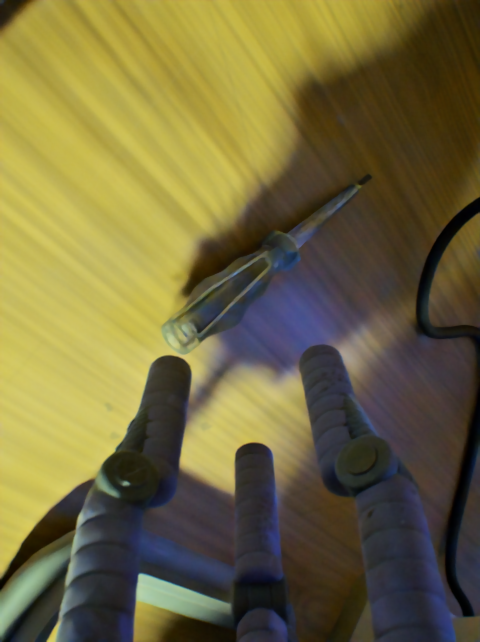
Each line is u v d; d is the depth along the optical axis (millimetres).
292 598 260
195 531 218
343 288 259
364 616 278
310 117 233
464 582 373
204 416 214
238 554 149
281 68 220
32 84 160
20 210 162
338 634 280
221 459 222
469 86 309
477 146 321
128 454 119
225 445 223
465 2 297
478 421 351
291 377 243
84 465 184
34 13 158
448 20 289
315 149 237
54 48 163
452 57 295
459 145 309
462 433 348
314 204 240
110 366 186
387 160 269
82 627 89
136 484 113
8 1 154
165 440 130
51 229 168
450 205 310
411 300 296
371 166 262
